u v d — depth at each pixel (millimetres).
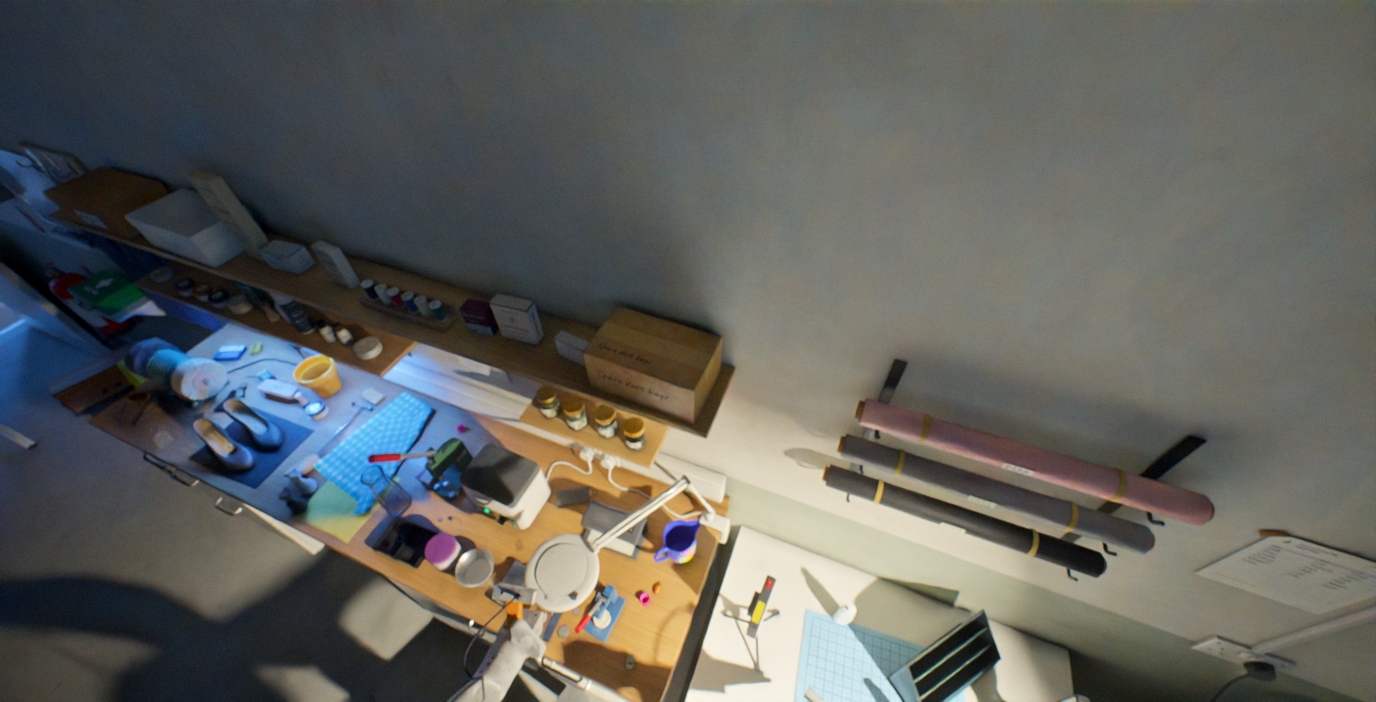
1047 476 934
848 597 1586
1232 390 778
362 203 1325
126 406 2019
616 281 1150
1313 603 999
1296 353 708
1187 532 1005
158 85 1317
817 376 1109
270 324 1801
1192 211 642
